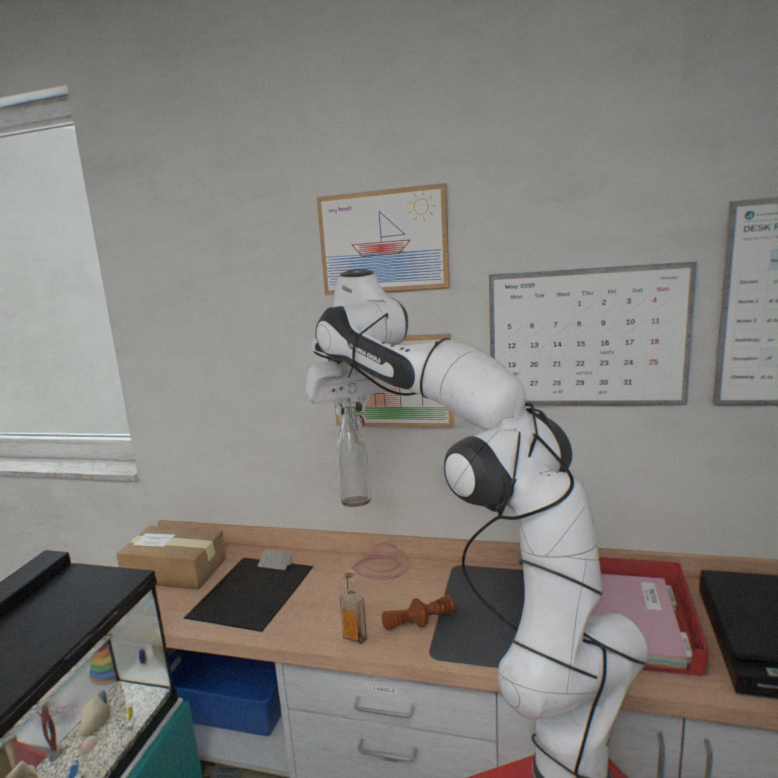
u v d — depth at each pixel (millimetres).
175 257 1924
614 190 1522
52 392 3569
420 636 1597
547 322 1641
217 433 2061
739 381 1547
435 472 1871
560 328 1636
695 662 1369
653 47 1418
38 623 1403
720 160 1441
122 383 2117
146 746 1541
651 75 1434
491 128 1563
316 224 1764
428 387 1143
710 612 1531
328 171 1712
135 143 1856
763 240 1449
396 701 1570
